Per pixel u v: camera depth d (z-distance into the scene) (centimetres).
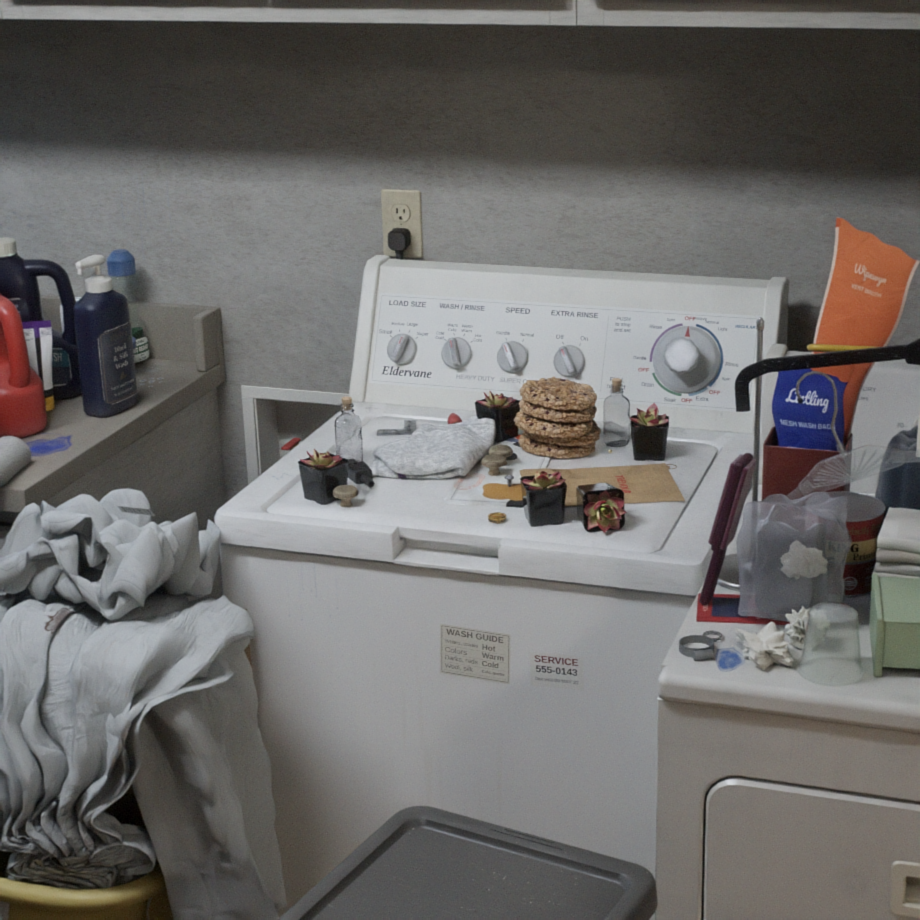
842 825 194.7
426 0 251.7
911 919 195.8
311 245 304.8
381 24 287.5
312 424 326.3
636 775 238.9
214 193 307.5
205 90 301.5
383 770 252.1
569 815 244.5
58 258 322.1
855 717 189.3
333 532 240.4
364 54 290.2
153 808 225.8
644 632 231.3
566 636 235.2
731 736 195.8
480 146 289.0
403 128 292.3
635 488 249.5
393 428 276.9
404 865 180.3
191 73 301.3
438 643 242.0
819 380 219.1
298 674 251.3
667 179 280.8
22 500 259.7
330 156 298.1
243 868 227.7
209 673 225.2
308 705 252.5
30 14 272.7
